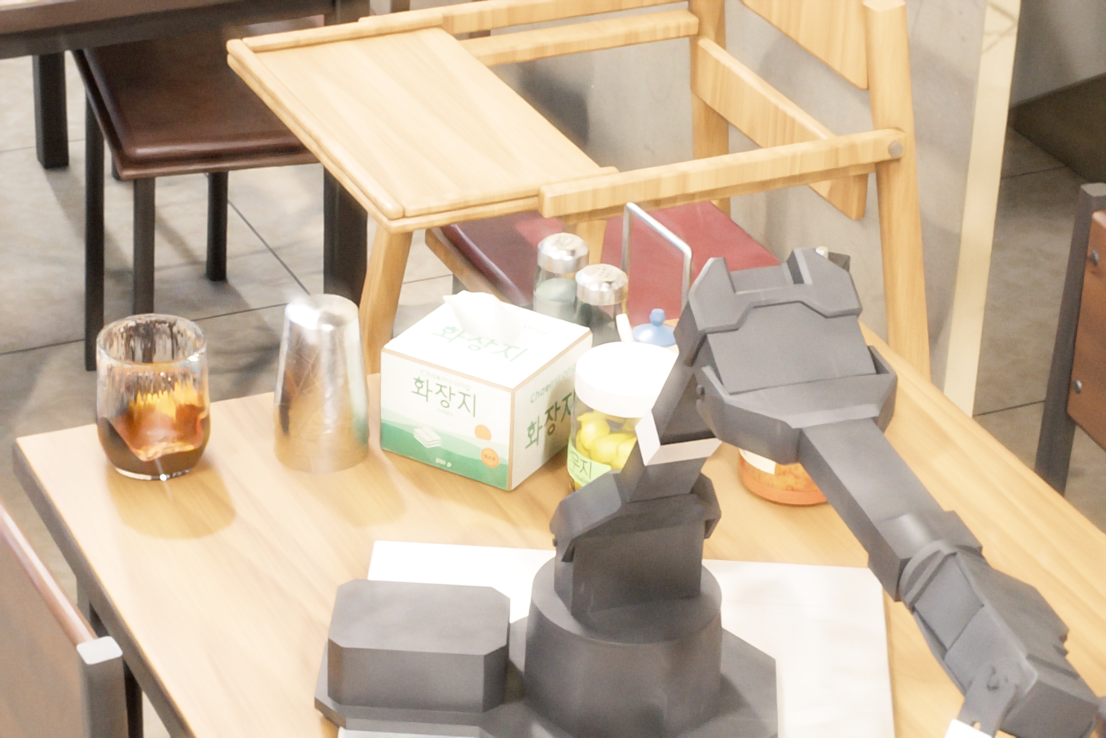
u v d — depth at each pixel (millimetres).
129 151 3408
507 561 2162
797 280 1700
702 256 2996
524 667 1982
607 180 2683
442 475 2282
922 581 1505
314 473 2278
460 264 3000
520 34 3043
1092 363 2456
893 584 1522
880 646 2084
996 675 1426
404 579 2136
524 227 3038
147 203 3435
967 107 3026
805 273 1692
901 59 2783
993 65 3005
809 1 2872
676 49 3579
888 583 1527
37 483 2257
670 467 1865
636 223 3056
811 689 2036
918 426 2375
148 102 3506
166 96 3523
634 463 1874
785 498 2255
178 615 2103
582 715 1952
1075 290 2462
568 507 1916
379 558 2159
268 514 2224
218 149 3430
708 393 1652
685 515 1921
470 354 2267
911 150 2827
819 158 2767
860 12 2791
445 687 1973
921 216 3142
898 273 2877
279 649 2071
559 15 3069
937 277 3134
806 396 1633
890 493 1566
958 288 3115
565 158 2744
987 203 3081
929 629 1497
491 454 2257
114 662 1806
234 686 2031
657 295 2919
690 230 3046
